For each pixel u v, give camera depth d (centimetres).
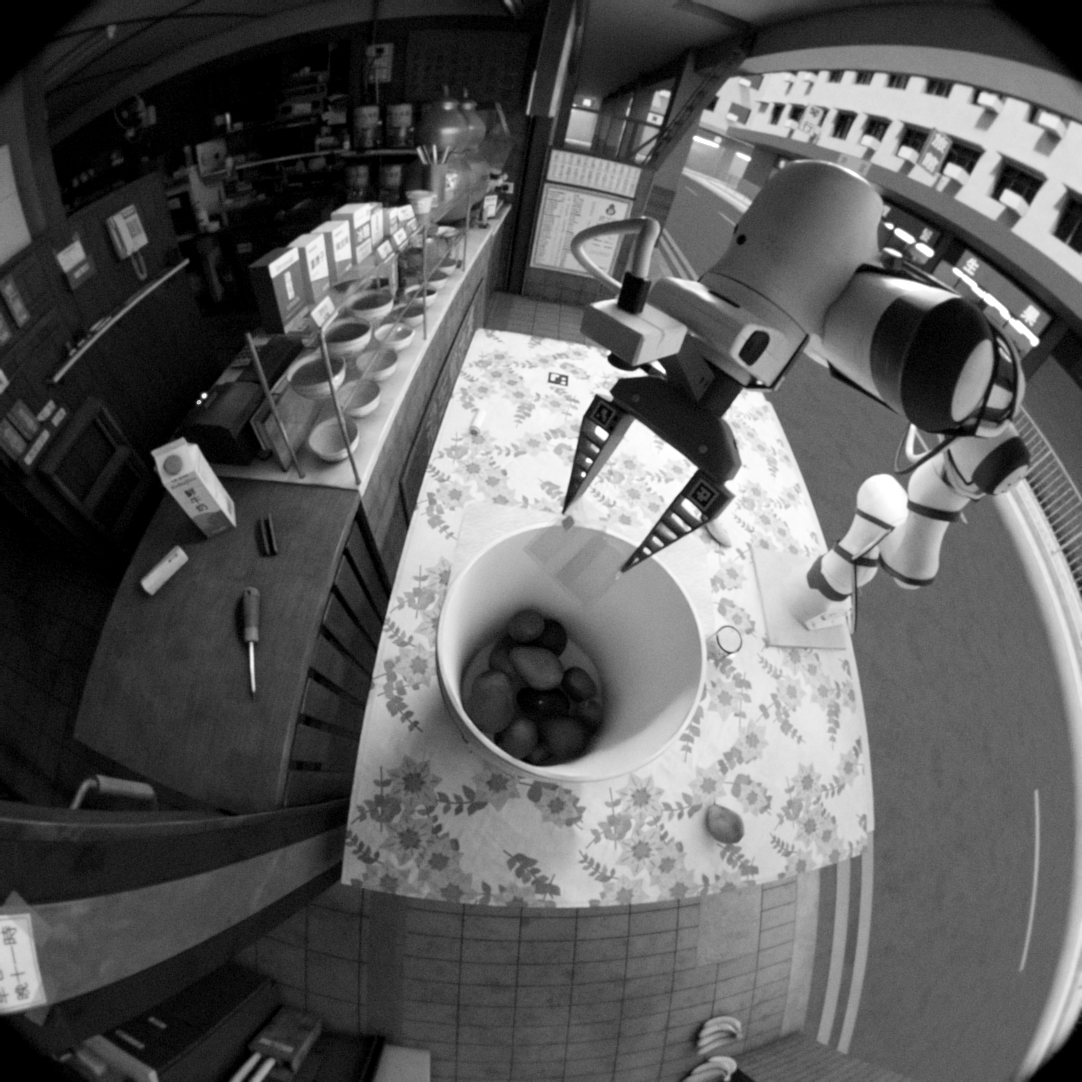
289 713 55.9
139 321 115.3
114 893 11.4
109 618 54.2
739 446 122.2
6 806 9.7
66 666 108.0
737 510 106.9
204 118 130.0
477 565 47.2
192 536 67.1
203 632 58.7
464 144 105.9
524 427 108.7
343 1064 51.6
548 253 274.3
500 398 113.5
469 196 112.7
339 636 84.6
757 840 63.5
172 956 13.8
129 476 136.6
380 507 98.0
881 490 65.7
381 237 72.6
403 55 131.7
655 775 68.8
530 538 51.0
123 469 131.6
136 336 117.0
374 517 94.2
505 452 102.8
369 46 117.6
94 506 108.7
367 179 191.9
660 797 66.7
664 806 65.9
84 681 108.8
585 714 66.1
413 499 129.7
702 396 25.9
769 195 17.7
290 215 184.4
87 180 110.5
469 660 71.7
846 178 14.3
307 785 66.5
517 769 38.4
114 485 127.2
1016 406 20.0
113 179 135.8
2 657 92.4
